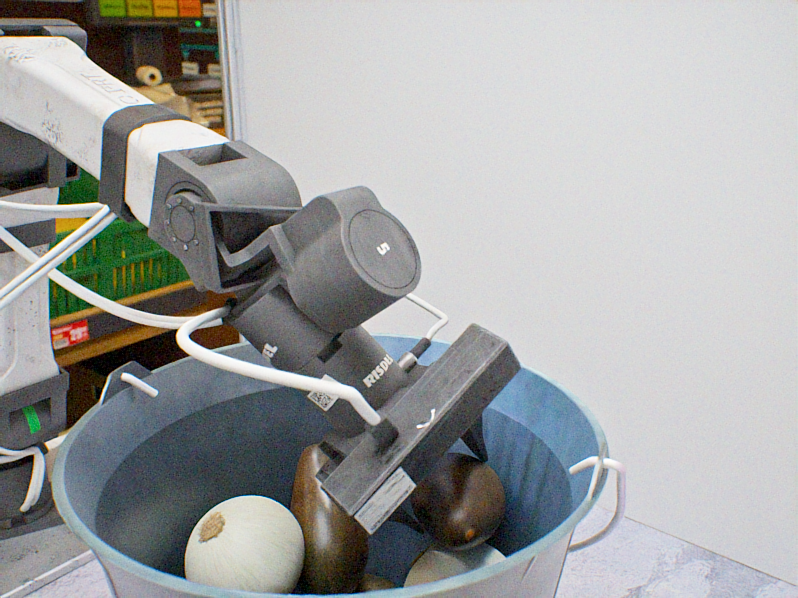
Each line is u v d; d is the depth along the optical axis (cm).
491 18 79.3
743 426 73.9
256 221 50.1
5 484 77.4
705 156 69.9
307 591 60.9
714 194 70.2
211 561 55.4
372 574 66.0
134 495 55.4
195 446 61.1
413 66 86.5
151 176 50.7
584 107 75.6
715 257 71.5
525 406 59.3
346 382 50.1
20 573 74.0
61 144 56.9
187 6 242.2
